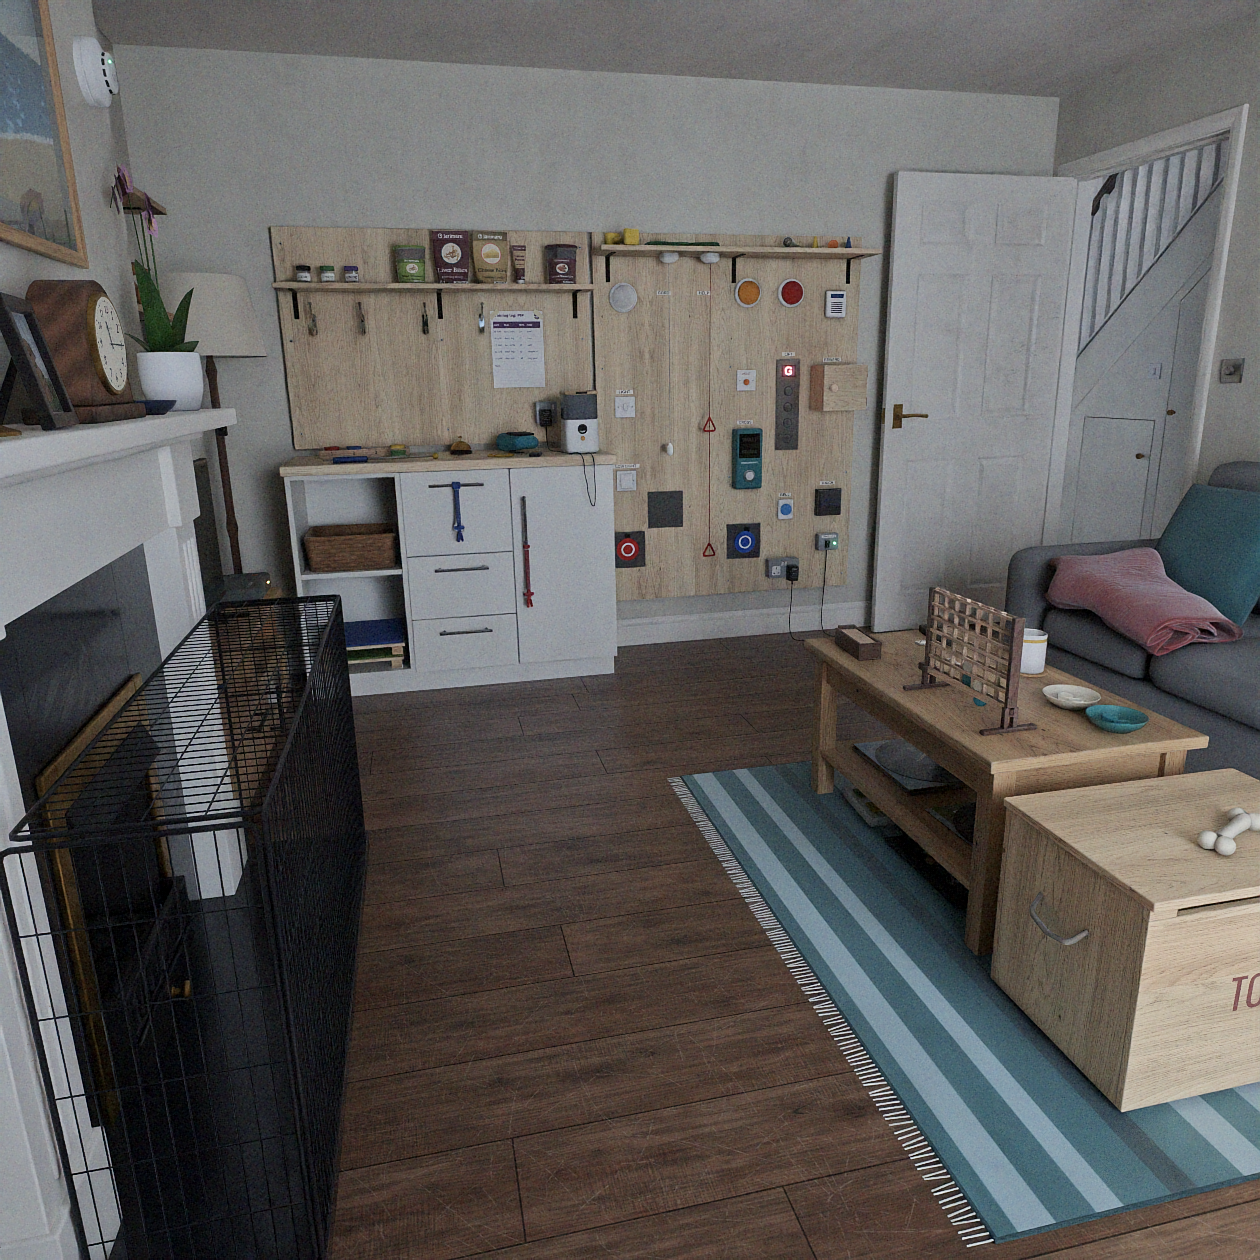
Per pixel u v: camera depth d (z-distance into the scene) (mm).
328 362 3582
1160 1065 1480
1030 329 4115
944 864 2019
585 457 3466
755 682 3663
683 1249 1286
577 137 3630
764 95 3751
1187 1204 1342
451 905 2141
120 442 1247
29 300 1298
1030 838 1663
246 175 3404
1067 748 1822
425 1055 1665
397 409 3684
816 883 2195
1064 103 4011
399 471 3324
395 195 3534
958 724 1956
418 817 2576
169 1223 1283
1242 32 3152
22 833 1103
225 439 3613
